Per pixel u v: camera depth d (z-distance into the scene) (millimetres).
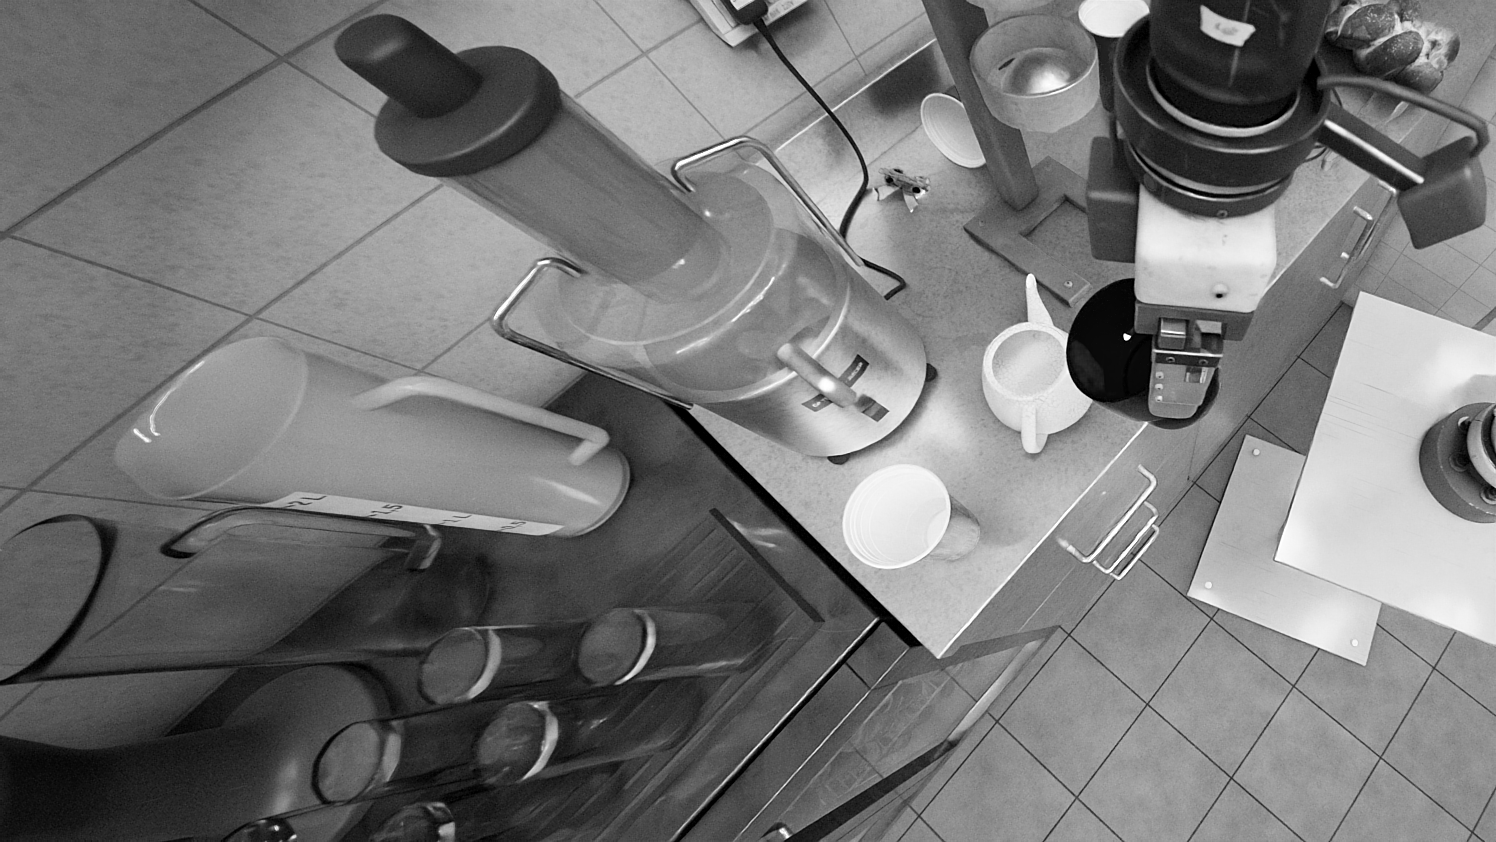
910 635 506
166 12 260
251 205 324
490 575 488
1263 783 1230
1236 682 1300
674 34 450
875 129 638
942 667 618
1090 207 173
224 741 377
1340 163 675
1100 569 901
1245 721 1272
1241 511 1427
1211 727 1266
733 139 337
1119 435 547
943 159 665
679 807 431
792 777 446
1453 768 1246
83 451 320
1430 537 592
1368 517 599
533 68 240
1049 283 589
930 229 628
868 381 464
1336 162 669
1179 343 193
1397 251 1369
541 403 544
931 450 538
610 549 499
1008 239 608
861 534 410
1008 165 555
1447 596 572
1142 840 1188
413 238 397
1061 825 1194
